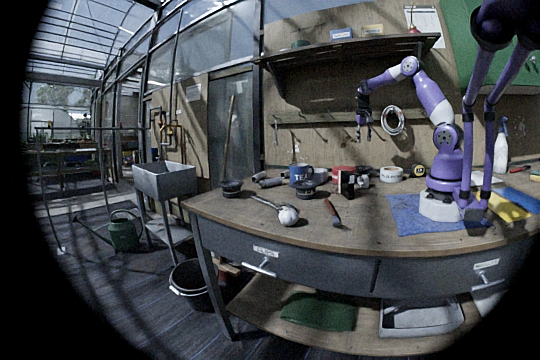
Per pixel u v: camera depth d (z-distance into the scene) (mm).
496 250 175
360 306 561
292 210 412
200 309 652
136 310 485
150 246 1165
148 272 854
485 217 259
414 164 712
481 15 71
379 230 345
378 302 560
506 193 311
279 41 1092
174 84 1570
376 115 840
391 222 370
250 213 472
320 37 983
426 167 749
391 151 827
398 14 797
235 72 1256
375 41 681
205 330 527
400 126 759
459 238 233
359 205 496
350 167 756
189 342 417
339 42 724
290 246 370
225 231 452
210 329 542
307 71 1014
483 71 114
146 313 499
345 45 740
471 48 513
